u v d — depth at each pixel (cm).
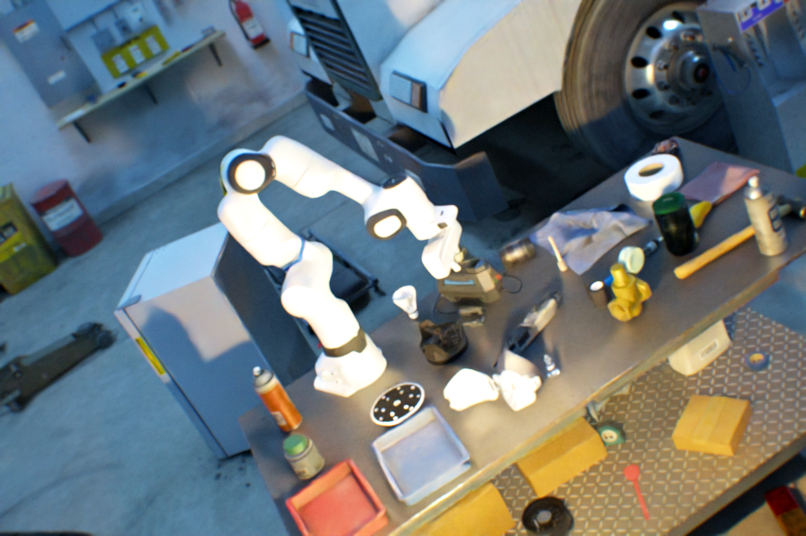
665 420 280.9
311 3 464.1
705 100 424.8
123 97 773.8
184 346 392.0
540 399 223.4
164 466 440.6
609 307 232.5
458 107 379.9
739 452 258.8
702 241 246.8
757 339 291.9
